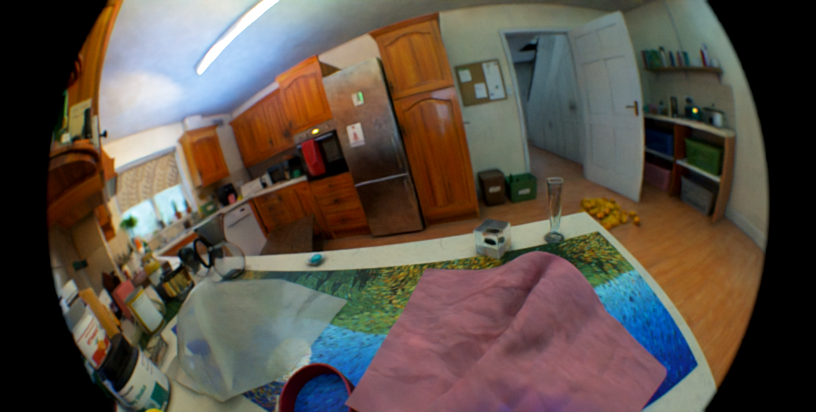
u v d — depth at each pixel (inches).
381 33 62.28
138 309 6.60
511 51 150.01
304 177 90.86
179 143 71.45
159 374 3.58
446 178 81.35
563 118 118.63
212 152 86.06
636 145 50.61
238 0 27.26
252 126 96.94
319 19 56.65
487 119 90.31
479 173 96.71
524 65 195.12
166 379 3.90
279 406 4.42
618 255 7.45
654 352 2.65
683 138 35.62
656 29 26.90
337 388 5.96
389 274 12.36
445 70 65.24
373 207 88.40
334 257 15.92
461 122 71.89
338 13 56.99
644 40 39.29
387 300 10.32
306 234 73.54
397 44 63.70
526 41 121.35
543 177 108.95
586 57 59.57
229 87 74.63
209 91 65.51
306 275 14.22
